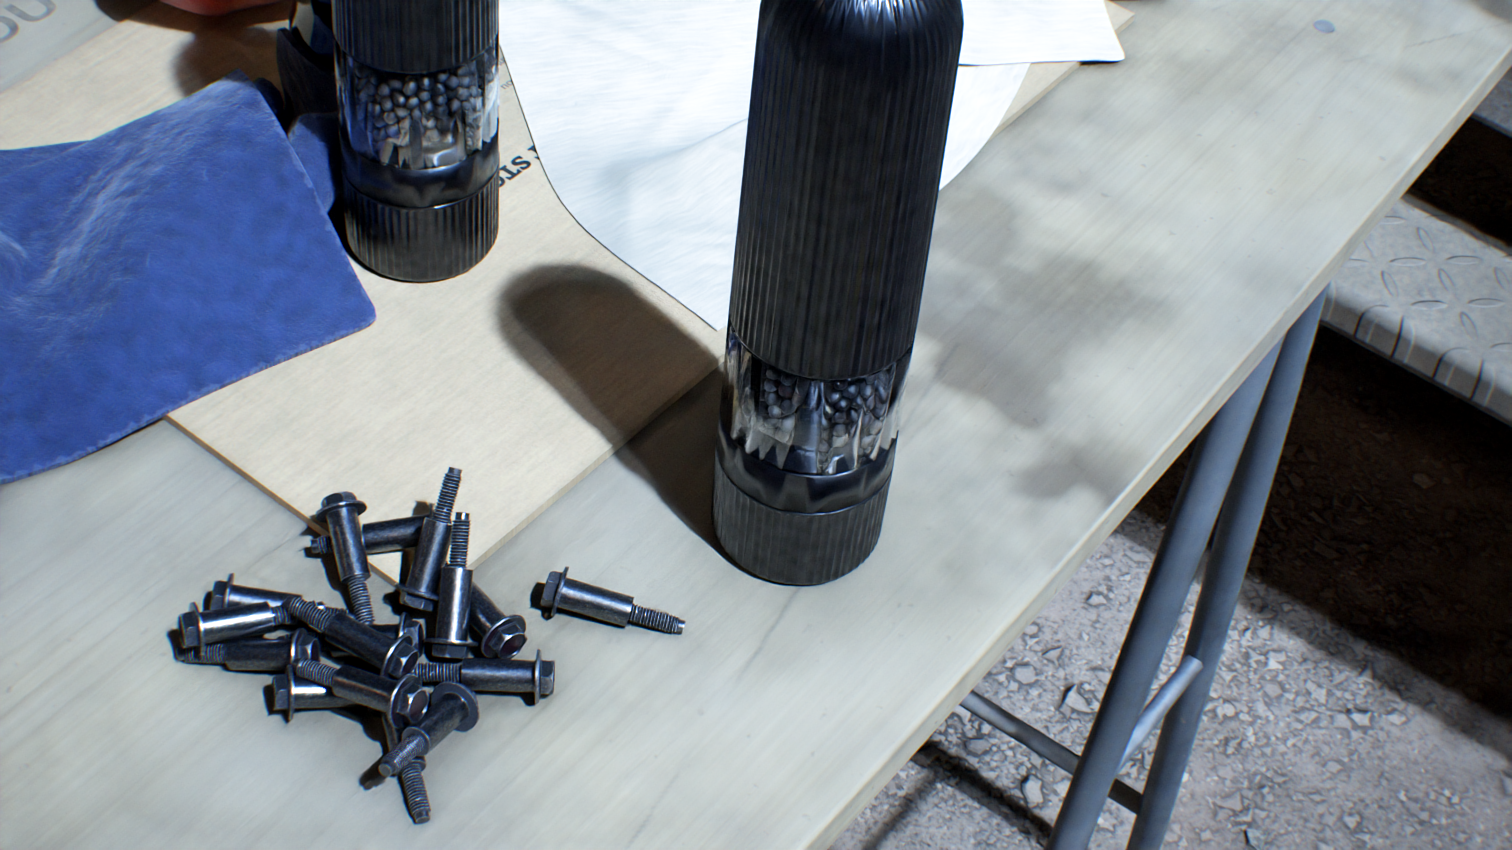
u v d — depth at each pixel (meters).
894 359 0.644
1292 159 0.876
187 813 0.629
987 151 0.864
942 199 0.842
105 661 0.664
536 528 0.715
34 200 0.785
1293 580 1.786
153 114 0.806
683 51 0.886
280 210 0.763
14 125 0.830
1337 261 0.847
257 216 0.762
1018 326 0.796
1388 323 1.421
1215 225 0.844
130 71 0.857
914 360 0.780
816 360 0.633
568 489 0.726
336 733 0.653
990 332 0.793
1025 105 0.881
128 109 0.841
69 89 0.847
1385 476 1.875
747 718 0.668
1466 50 0.940
